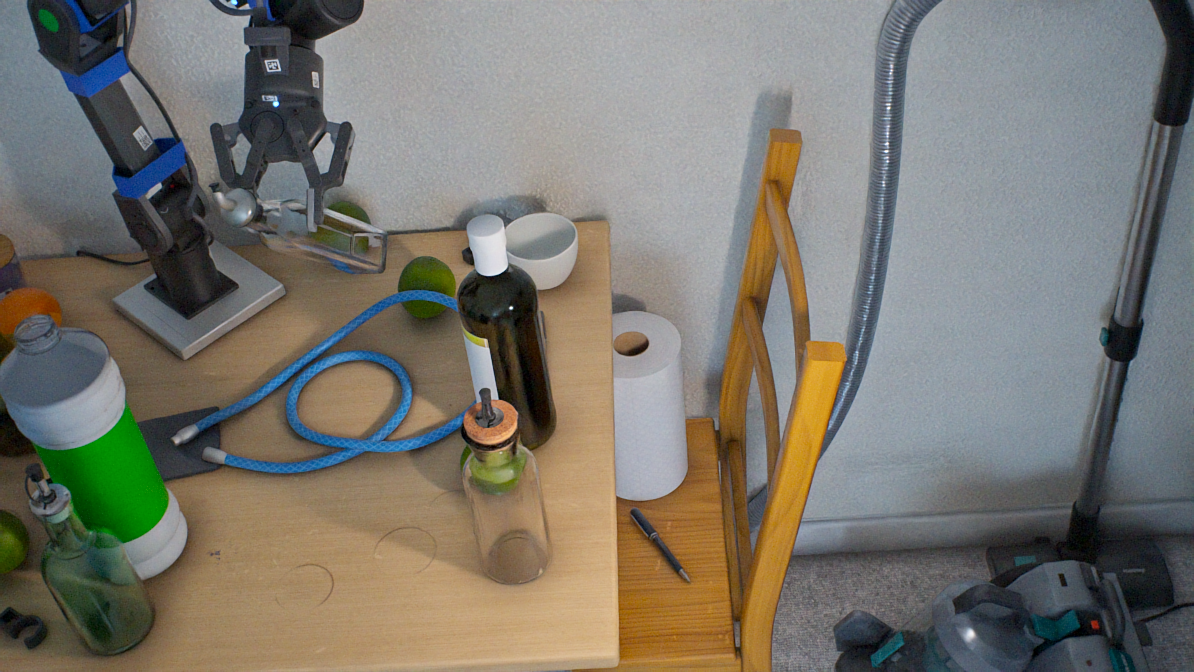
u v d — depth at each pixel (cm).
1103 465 205.1
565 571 138.7
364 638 134.7
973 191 180.1
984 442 213.6
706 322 195.9
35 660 136.0
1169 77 163.2
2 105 170.1
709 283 190.8
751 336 169.2
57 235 184.3
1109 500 223.3
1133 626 192.7
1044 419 210.1
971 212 182.5
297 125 129.5
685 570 174.0
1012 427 211.3
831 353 131.9
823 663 214.6
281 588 140.0
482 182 178.7
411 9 161.3
